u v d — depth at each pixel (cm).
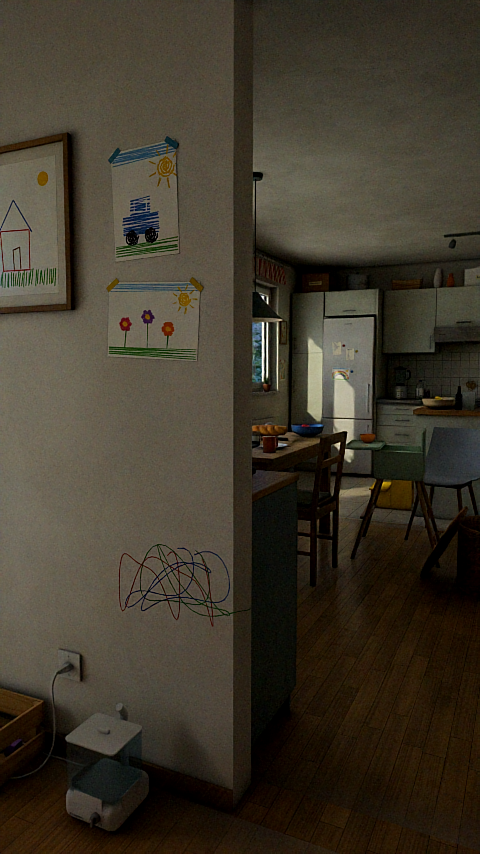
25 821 162.6
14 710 195.9
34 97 176.6
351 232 557.9
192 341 160.4
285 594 205.4
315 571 341.0
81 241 173.5
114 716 182.4
